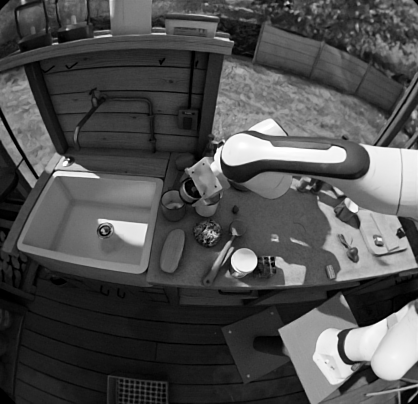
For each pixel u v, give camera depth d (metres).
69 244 0.780
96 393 0.810
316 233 0.742
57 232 0.788
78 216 0.874
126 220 0.905
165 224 0.685
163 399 0.864
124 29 0.393
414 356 0.207
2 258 0.903
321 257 0.677
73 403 0.714
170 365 1.034
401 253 0.725
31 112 3.128
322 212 0.815
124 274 0.600
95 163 0.818
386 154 0.224
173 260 0.563
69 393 0.752
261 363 1.086
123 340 1.084
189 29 0.416
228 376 1.026
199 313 1.285
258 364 1.081
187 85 0.662
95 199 0.902
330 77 6.492
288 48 5.911
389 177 0.214
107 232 0.848
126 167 0.825
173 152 0.919
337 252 0.697
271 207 0.793
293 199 0.837
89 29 0.406
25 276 1.106
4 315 0.835
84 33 0.399
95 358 0.963
